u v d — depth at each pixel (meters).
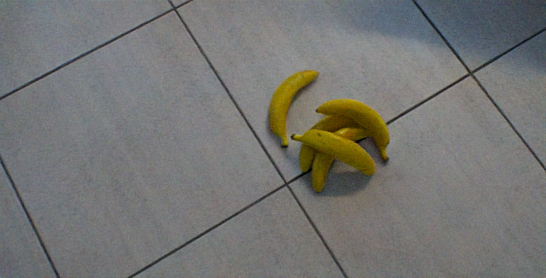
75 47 1.151
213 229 1.042
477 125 1.111
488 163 1.087
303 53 1.154
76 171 1.071
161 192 1.061
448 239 1.041
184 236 1.036
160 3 1.185
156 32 1.164
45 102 1.114
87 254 1.024
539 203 1.064
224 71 1.139
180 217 1.047
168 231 1.039
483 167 1.084
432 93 1.131
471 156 1.091
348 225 1.047
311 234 1.040
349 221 1.049
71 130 1.096
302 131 1.102
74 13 1.176
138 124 1.102
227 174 1.073
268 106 1.117
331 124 1.067
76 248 1.027
